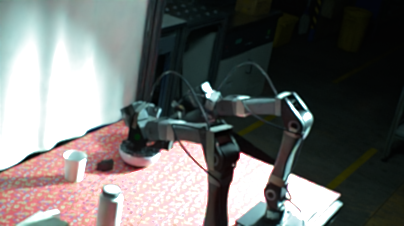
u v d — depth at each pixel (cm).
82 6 241.7
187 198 236.9
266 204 234.8
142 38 284.2
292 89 561.0
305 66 623.9
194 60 445.5
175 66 387.7
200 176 253.2
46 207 217.5
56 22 231.6
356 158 456.0
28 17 219.6
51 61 237.0
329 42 713.2
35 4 221.4
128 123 200.2
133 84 289.0
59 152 252.6
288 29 669.1
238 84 472.1
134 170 249.2
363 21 677.4
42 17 226.8
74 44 246.3
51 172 238.3
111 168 245.6
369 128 509.3
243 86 480.3
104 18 257.3
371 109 547.6
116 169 247.8
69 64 248.6
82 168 233.8
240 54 458.8
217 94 224.7
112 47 267.1
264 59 497.0
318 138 476.6
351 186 416.9
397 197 413.4
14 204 216.1
